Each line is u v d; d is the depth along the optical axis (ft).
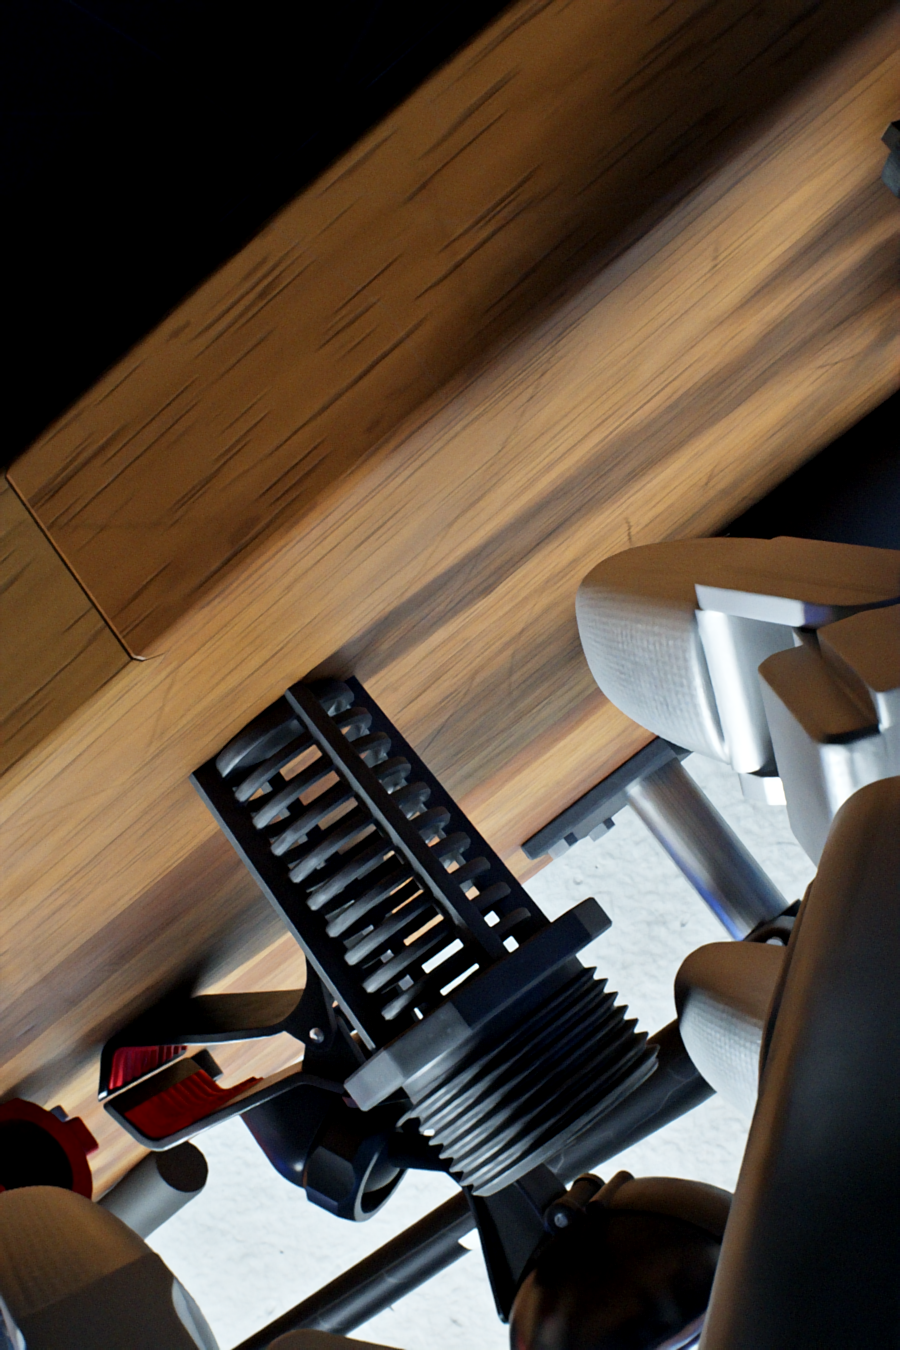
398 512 0.652
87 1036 1.251
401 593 0.757
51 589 0.624
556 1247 1.188
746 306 0.724
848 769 0.494
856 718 0.499
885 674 0.494
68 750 0.634
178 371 0.611
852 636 0.527
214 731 0.748
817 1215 0.315
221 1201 4.154
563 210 0.572
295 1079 1.259
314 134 0.712
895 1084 0.328
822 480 1.152
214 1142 4.185
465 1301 3.873
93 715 0.622
